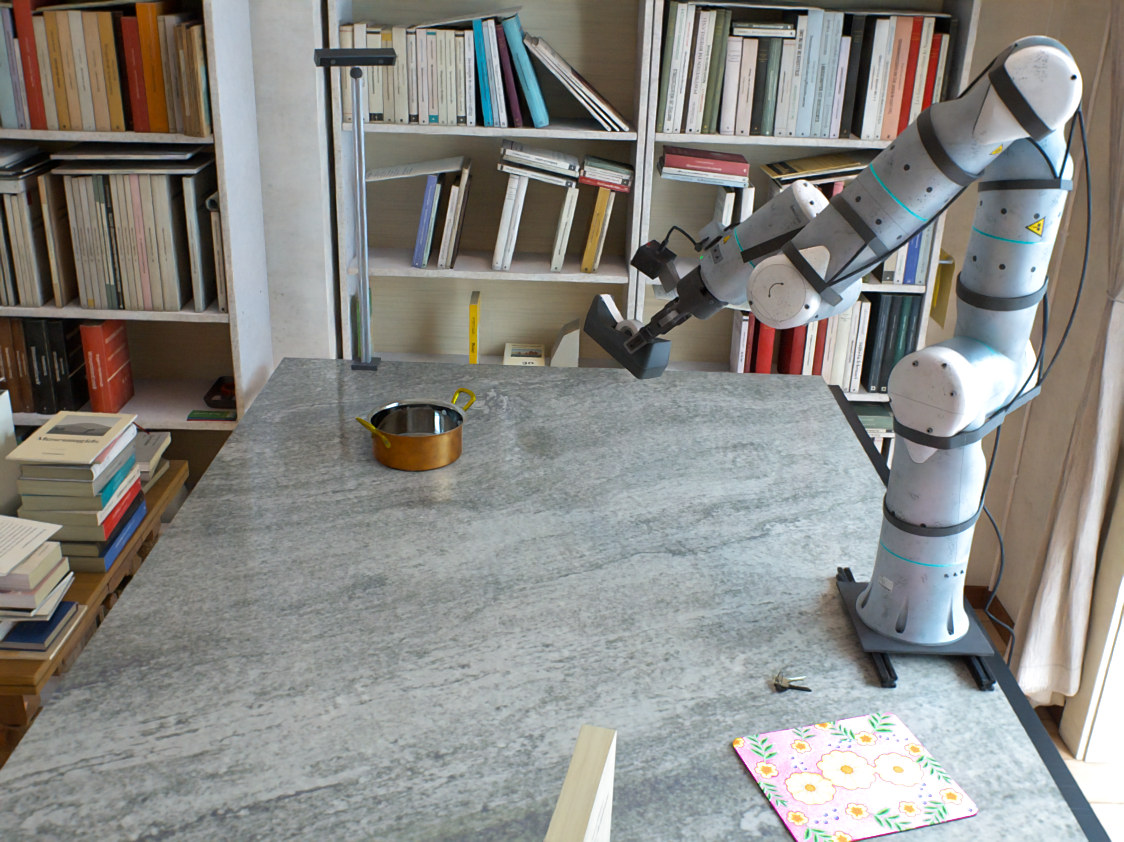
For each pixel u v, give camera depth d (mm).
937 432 1496
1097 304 2803
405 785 1353
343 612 1692
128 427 2164
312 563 1819
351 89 2402
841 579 1794
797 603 1755
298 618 1673
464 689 1528
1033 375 1566
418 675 1554
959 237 3005
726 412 2460
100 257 2419
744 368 2905
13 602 1802
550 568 1829
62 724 1436
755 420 2424
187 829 1276
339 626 1657
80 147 2418
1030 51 1310
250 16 2511
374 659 1585
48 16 2232
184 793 1328
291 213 2681
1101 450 2578
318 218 2686
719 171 2710
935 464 1527
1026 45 1357
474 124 2668
